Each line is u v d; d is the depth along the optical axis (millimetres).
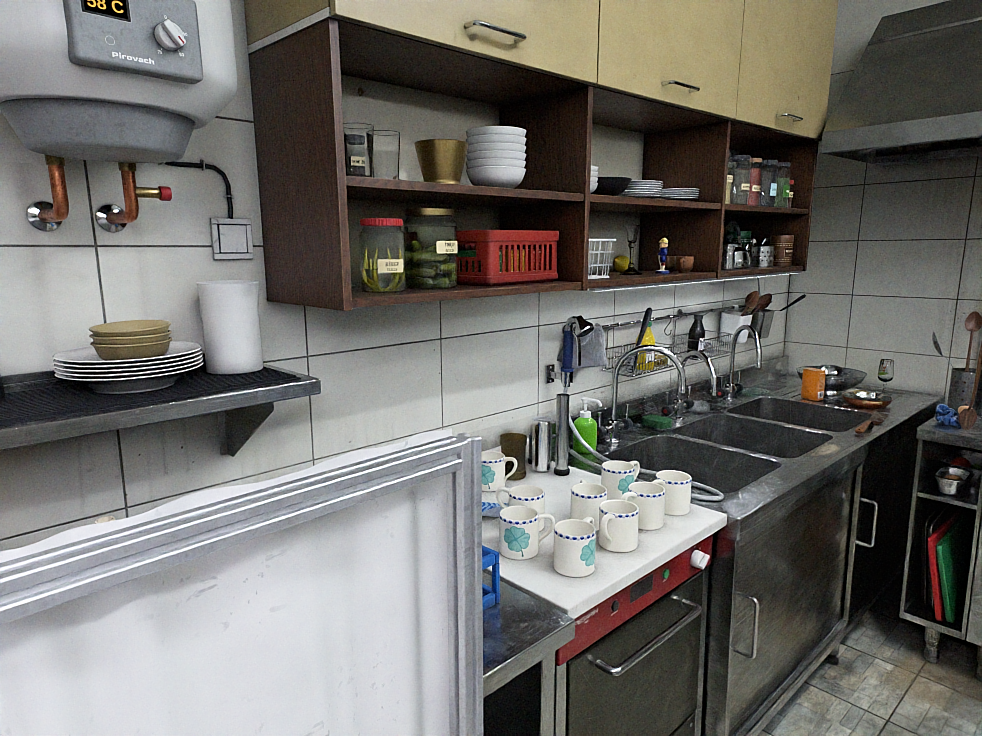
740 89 2068
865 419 2632
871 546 2316
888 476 2501
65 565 450
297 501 570
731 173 2255
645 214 2336
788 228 2679
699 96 1912
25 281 1135
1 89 862
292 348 1488
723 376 2884
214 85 966
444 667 809
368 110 1538
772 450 2485
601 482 1723
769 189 2400
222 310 1219
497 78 1519
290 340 1482
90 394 1086
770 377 3227
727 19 1959
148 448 1305
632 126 2158
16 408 1000
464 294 1418
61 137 906
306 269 1289
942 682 2344
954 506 2730
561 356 2144
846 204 3098
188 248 1307
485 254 1532
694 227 2209
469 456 723
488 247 1524
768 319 2969
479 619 760
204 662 592
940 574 2378
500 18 1355
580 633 1295
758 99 2157
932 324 2920
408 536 732
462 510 719
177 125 982
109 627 525
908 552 2415
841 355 3198
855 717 2170
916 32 2549
